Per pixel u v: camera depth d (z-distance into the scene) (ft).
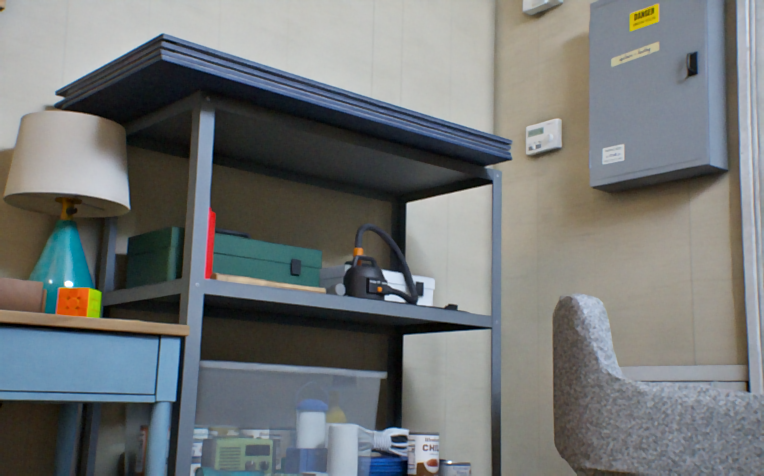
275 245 7.451
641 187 8.977
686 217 8.586
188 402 6.201
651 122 8.638
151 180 7.778
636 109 8.777
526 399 9.644
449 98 10.120
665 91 8.578
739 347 8.063
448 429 9.542
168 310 7.626
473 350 9.901
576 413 6.530
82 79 6.912
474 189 10.201
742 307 8.090
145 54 6.211
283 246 7.498
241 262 7.235
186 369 6.218
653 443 6.161
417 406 9.315
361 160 8.143
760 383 7.779
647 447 6.170
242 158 8.194
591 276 9.255
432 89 9.972
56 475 6.824
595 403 6.409
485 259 10.181
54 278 6.498
